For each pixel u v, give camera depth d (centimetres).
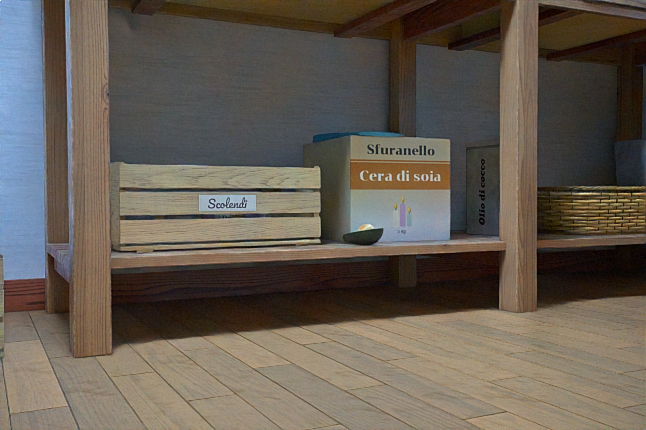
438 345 122.2
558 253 234.9
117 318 150.7
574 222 181.3
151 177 130.2
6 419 82.7
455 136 216.3
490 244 156.0
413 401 88.9
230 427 79.1
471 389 94.4
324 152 166.9
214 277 181.0
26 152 161.5
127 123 171.5
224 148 182.8
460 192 217.6
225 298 179.7
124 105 171.1
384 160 156.2
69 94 114.1
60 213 157.5
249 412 84.6
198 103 179.4
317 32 191.8
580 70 239.3
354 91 199.9
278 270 189.1
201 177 134.8
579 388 95.1
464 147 217.9
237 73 184.0
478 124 220.2
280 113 189.7
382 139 155.9
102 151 114.6
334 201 161.6
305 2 166.6
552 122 234.2
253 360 111.3
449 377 100.7
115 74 170.0
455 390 94.2
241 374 102.6
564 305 167.0
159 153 175.2
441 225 162.3
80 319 113.6
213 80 181.1
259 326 140.5
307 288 193.1
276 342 125.0
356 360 111.1
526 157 155.6
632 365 108.0
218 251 131.4
